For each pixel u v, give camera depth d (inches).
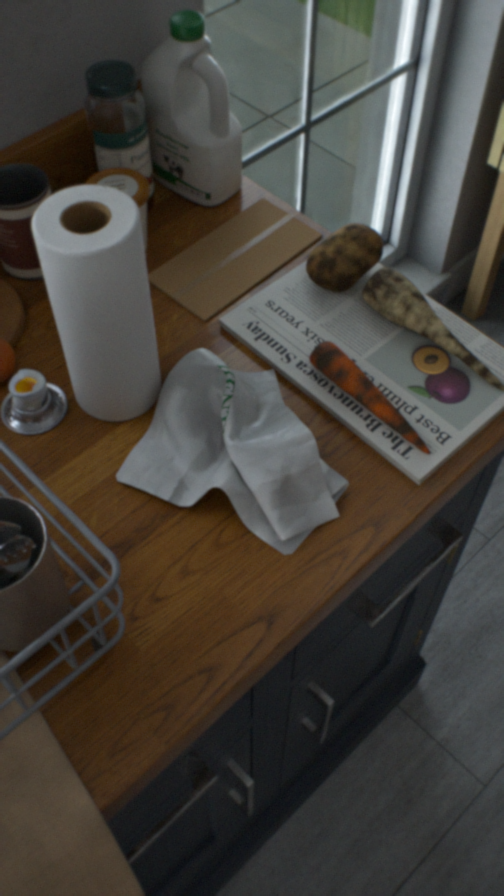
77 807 26.05
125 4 38.85
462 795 60.57
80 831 25.75
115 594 30.40
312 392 35.12
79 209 29.15
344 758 61.23
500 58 66.74
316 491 32.05
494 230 78.11
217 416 34.42
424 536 39.78
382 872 57.67
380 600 41.36
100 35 38.92
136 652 29.16
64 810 25.99
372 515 32.30
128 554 31.33
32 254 38.25
